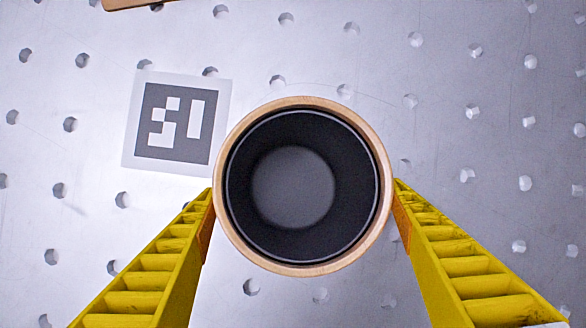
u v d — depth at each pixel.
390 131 0.296
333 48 0.299
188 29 0.295
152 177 0.285
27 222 0.278
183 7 0.296
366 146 0.175
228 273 0.283
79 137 0.285
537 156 0.300
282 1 0.300
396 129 0.297
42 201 0.280
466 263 0.119
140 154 0.286
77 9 0.293
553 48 0.309
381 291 0.287
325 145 0.245
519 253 0.296
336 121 0.175
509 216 0.296
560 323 0.090
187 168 0.287
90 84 0.289
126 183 0.284
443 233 0.138
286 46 0.298
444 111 0.299
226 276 0.282
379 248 0.289
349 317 0.284
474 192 0.296
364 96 0.297
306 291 0.284
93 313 0.107
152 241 0.140
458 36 0.305
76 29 0.291
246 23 0.298
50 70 0.288
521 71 0.305
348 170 0.230
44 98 0.286
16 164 0.281
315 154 0.284
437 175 0.295
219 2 0.298
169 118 0.289
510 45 0.307
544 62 0.307
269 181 0.281
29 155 0.282
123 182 0.284
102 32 0.292
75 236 0.279
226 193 0.171
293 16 0.300
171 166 0.287
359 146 0.181
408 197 0.166
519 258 0.293
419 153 0.296
